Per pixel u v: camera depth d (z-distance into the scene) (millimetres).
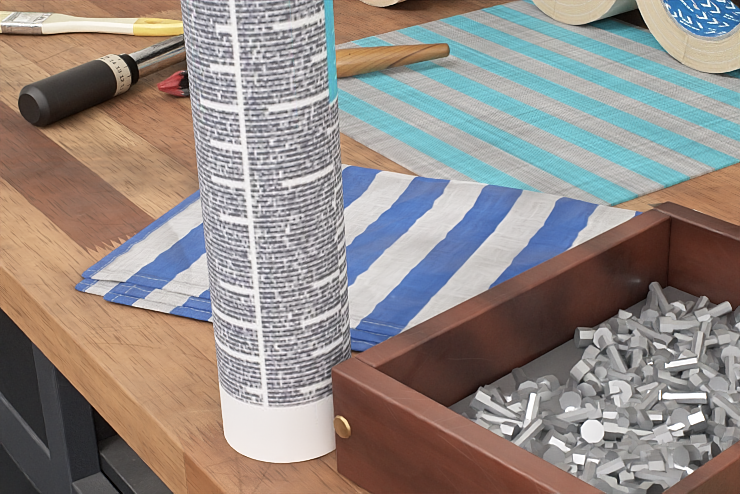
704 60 880
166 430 561
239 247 500
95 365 611
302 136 484
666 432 509
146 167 790
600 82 875
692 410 517
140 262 679
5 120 861
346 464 523
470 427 473
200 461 541
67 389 791
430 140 805
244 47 466
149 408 574
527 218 702
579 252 581
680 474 486
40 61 954
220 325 524
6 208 749
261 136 480
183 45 926
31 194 764
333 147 498
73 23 999
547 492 444
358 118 838
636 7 968
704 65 881
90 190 766
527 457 457
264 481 528
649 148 783
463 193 726
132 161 798
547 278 564
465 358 544
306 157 488
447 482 481
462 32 969
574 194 734
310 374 523
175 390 586
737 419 520
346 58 887
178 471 560
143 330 630
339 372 508
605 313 598
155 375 597
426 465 487
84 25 998
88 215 738
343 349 532
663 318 580
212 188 497
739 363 546
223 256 506
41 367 798
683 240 609
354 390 504
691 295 613
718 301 606
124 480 794
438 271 659
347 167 759
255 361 519
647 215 609
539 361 570
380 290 645
